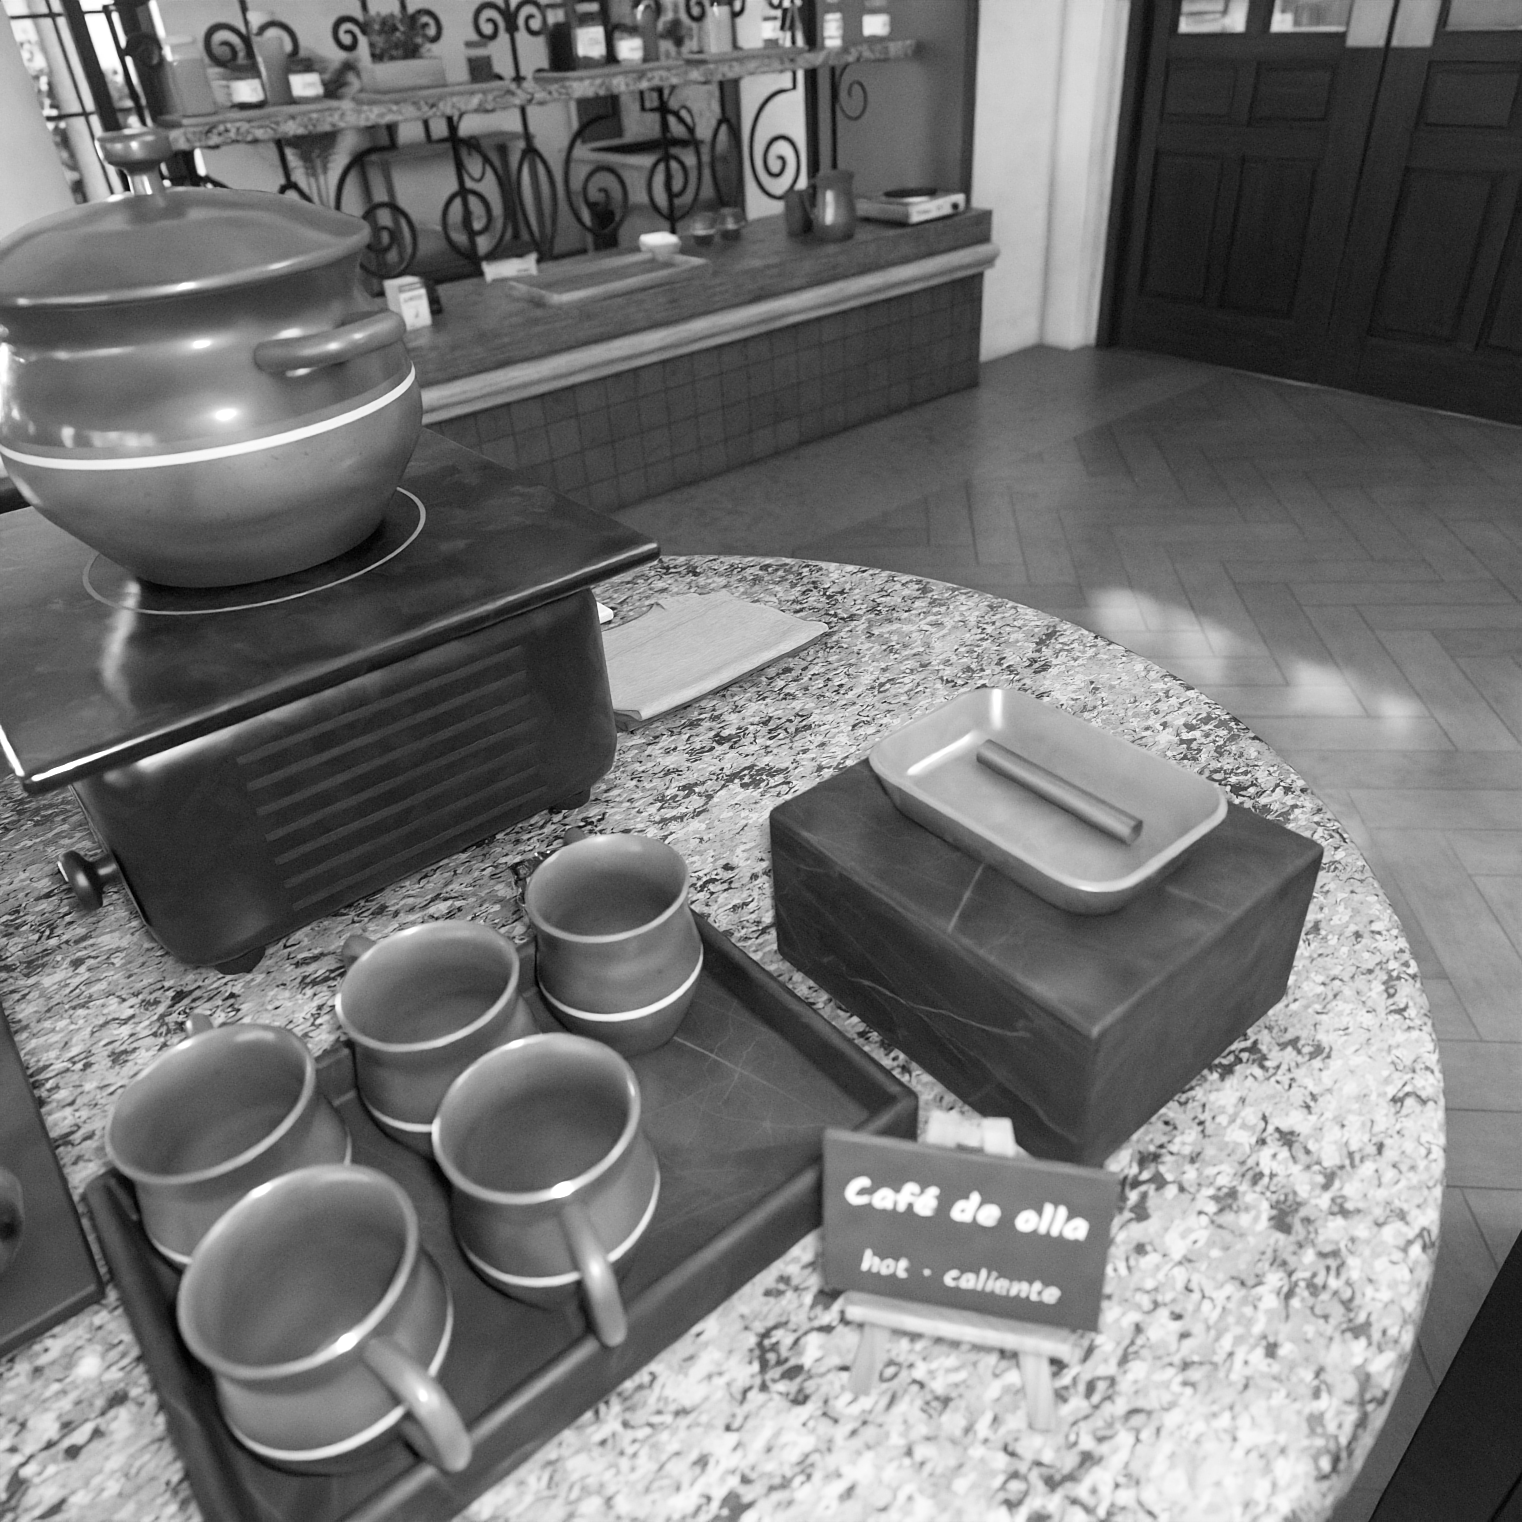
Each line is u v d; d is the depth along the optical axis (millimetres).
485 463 773
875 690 855
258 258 540
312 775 599
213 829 576
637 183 5467
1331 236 3845
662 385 3477
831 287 3672
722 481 3699
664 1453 422
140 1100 458
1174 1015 489
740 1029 578
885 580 1005
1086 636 902
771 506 3502
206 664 559
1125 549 3104
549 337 3158
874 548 3206
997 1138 376
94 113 5011
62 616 614
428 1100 481
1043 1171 371
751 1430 427
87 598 631
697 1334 458
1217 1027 532
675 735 820
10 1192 472
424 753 637
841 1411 430
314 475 583
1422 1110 525
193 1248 439
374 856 644
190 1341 367
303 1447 379
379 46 3026
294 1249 431
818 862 556
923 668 877
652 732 825
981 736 598
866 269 3772
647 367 3418
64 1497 422
